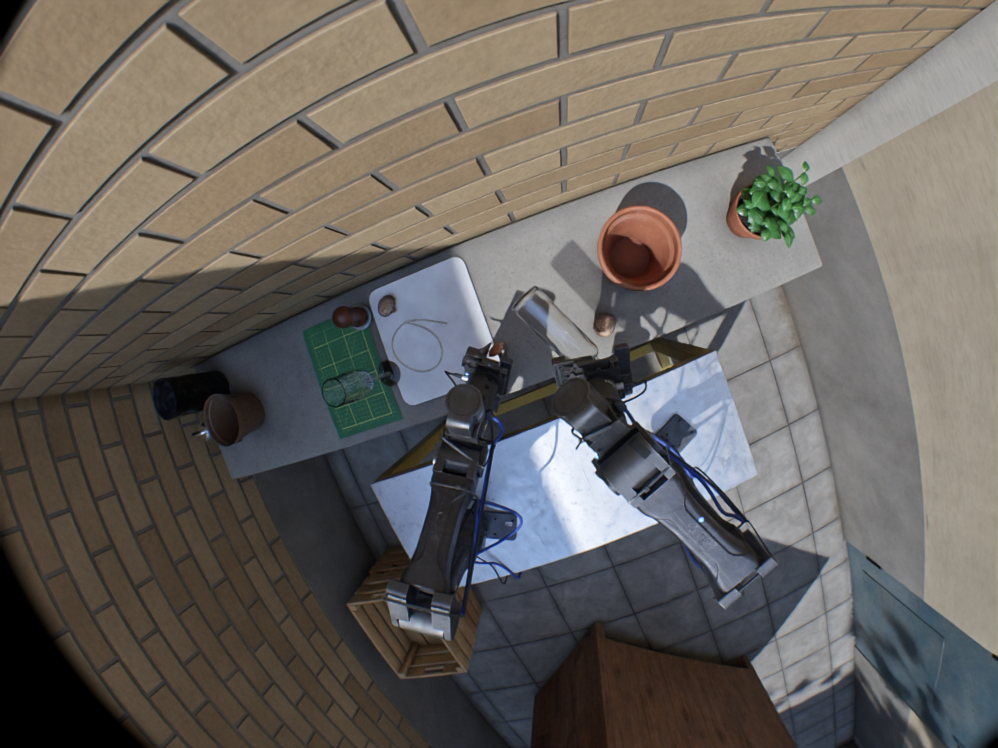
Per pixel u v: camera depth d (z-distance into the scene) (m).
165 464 0.732
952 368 0.742
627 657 1.280
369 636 1.064
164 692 0.346
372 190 0.461
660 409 0.859
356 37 0.222
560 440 0.855
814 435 1.514
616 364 0.595
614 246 0.856
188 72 0.165
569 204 0.868
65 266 0.220
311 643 0.891
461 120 0.398
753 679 1.275
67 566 0.312
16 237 0.141
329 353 0.850
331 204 0.444
